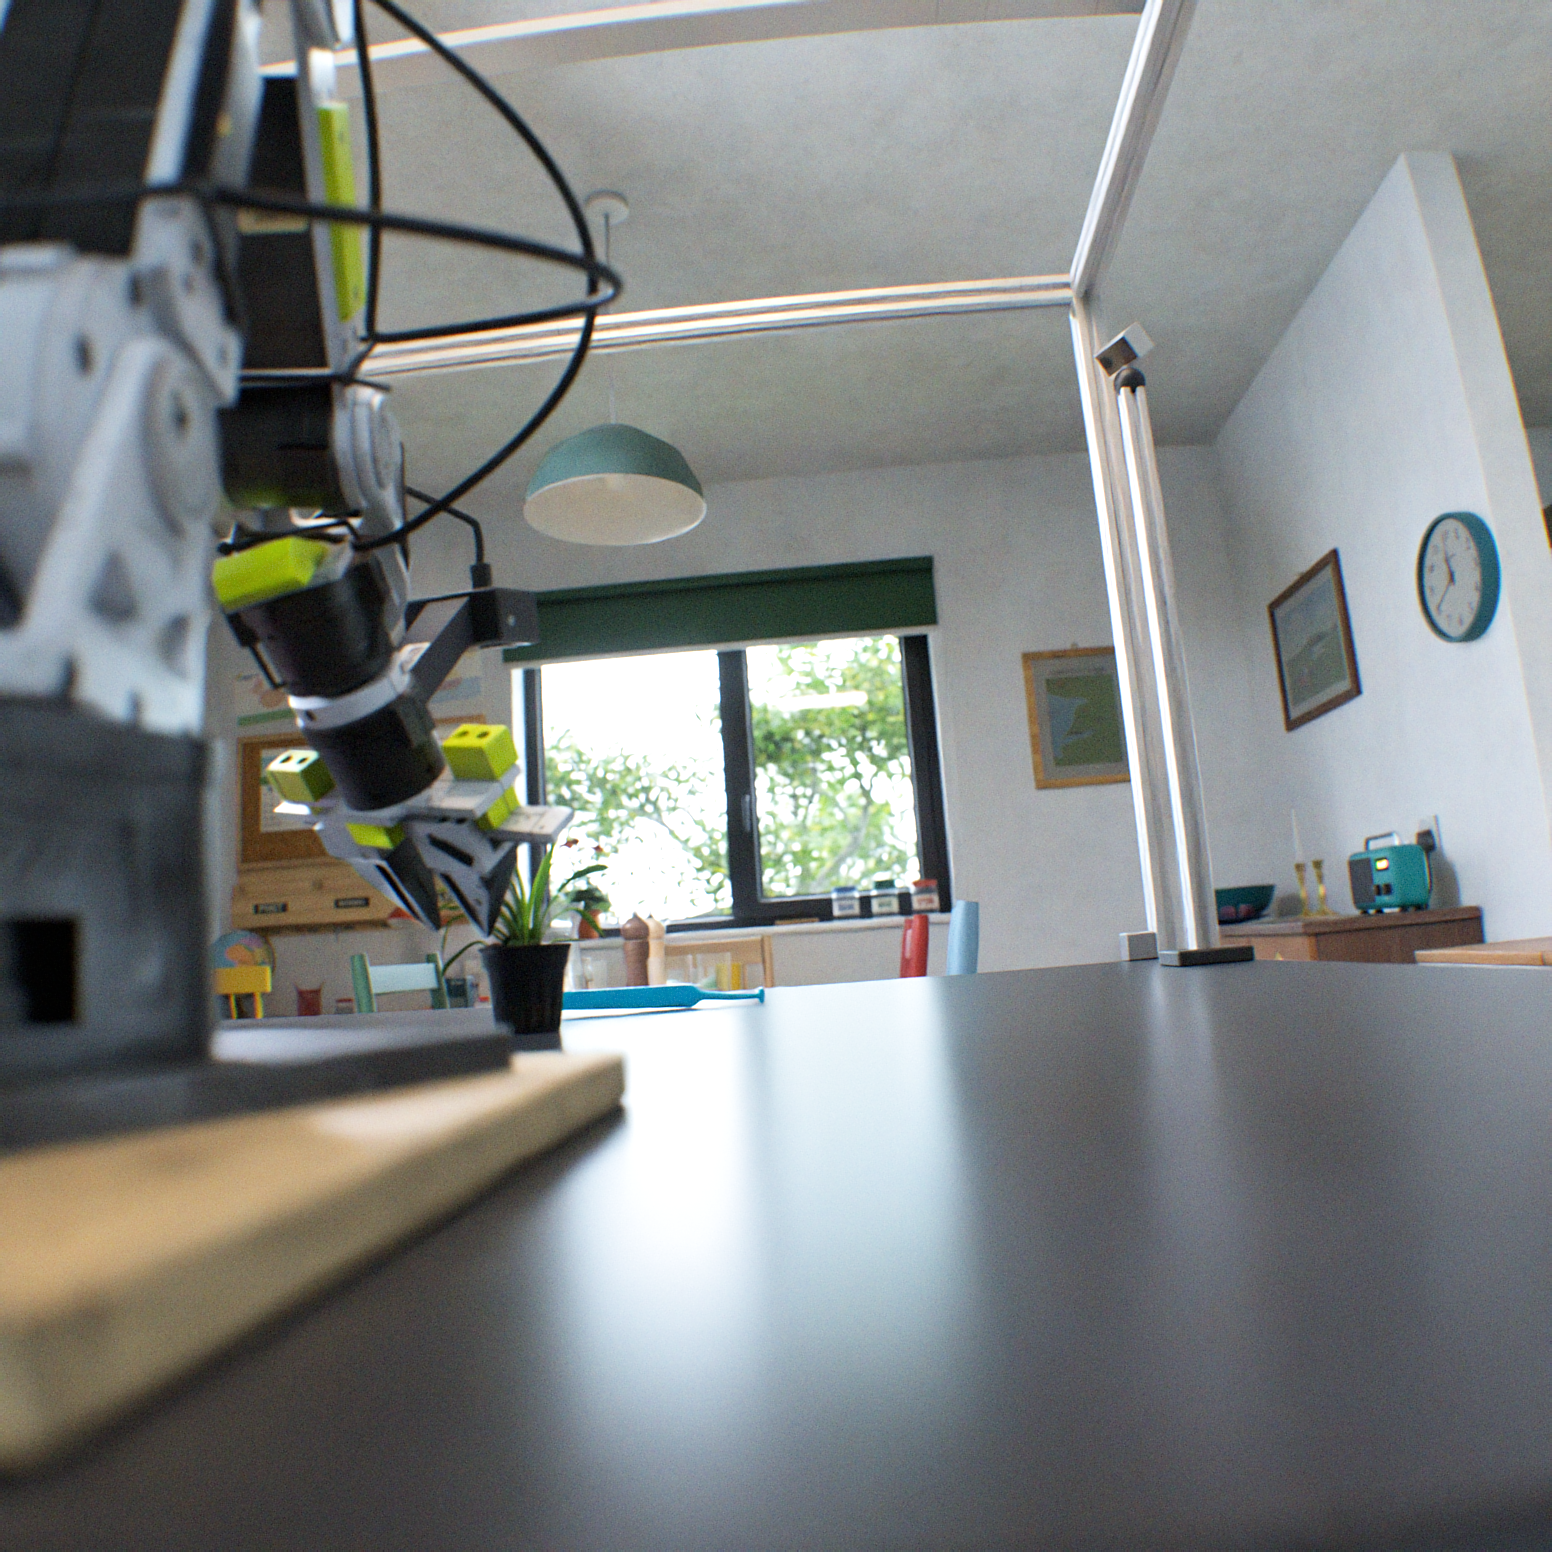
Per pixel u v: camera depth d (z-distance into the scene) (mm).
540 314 430
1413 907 2691
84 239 240
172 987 203
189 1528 69
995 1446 78
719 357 3124
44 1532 68
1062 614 3845
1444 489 2370
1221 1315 101
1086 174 2414
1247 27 1972
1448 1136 164
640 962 1959
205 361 257
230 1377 99
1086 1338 99
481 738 549
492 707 3907
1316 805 3272
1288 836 3520
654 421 3480
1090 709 3780
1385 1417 75
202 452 248
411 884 607
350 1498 75
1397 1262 109
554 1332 111
